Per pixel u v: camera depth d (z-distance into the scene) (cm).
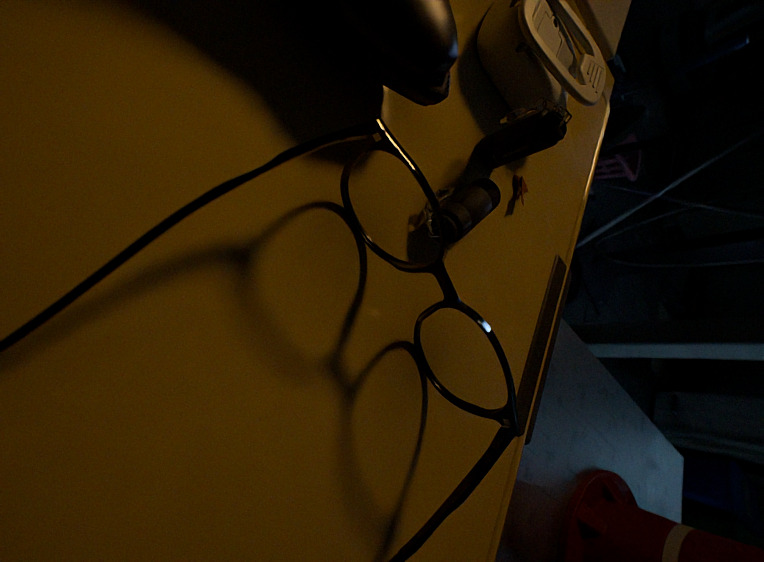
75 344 12.9
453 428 22.5
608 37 47.0
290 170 18.2
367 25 17.6
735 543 45.8
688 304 311.8
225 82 16.8
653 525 48.9
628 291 265.6
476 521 22.8
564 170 33.2
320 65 19.8
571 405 54.1
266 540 15.8
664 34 335.6
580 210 33.9
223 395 15.4
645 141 105.1
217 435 15.1
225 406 15.4
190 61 16.0
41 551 12.1
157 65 15.3
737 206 280.8
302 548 16.6
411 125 23.1
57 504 12.3
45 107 13.2
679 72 87.1
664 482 68.6
